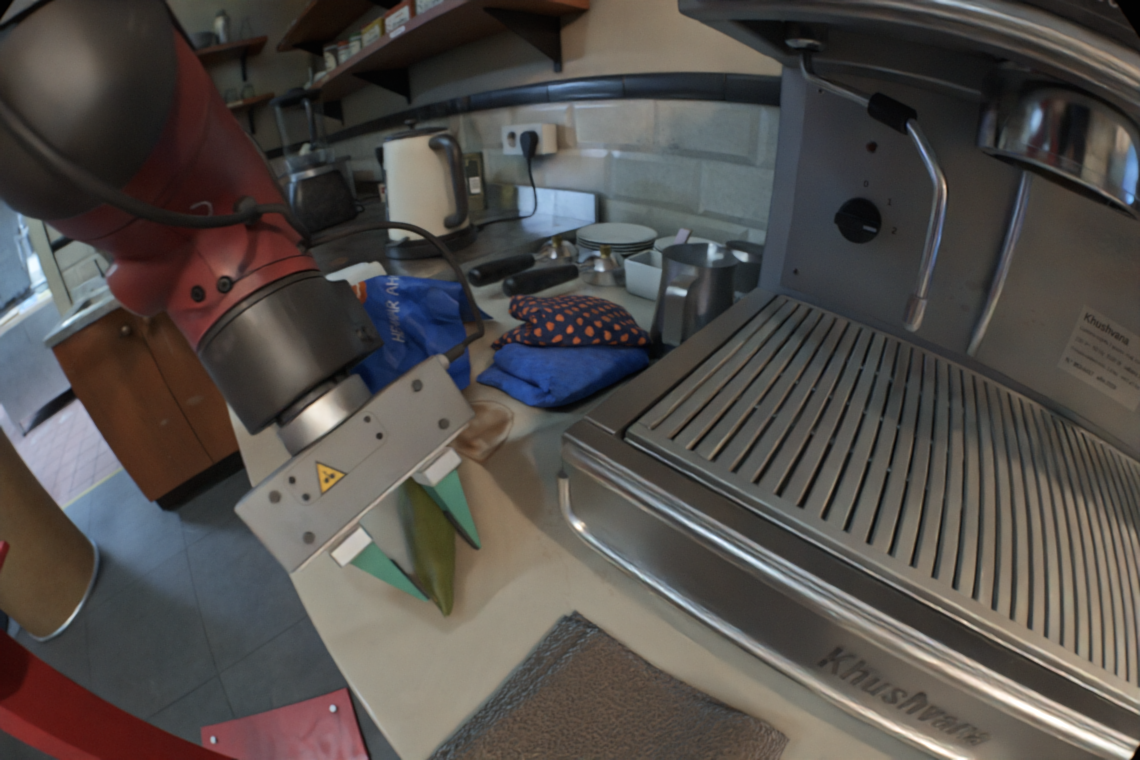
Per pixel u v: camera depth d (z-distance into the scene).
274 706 0.770
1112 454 0.132
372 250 0.773
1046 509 0.120
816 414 0.195
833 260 0.276
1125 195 0.053
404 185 0.633
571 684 0.185
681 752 0.144
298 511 0.176
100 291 1.041
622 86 0.650
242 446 0.346
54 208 0.056
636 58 0.607
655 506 0.163
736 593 0.158
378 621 0.218
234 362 0.156
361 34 0.844
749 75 0.499
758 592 0.148
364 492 0.198
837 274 0.279
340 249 0.814
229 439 1.410
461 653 0.205
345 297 0.226
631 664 0.192
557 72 0.728
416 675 0.192
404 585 0.215
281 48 1.126
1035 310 0.171
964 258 0.200
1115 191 0.056
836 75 0.204
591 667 0.192
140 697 0.657
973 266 0.197
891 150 0.205
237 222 0.122
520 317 0.423
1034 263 0.160
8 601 0.511
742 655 0.195
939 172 0.126
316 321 0.178
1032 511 0.122
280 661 0.881
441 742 0.162
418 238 0.680
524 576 0.247
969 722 0.085
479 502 0.296
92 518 1.175
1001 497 0.134
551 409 0.381
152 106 0.066
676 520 0.158
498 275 0.573
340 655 0.197
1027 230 0.156
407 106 1.121
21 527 0.628
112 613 0.851
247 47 1.082
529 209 0.949
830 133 0.230
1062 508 0.117
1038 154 0.080
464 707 0.179
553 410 0.379
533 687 0.184
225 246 0.144
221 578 1.072
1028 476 0.139
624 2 0.554
